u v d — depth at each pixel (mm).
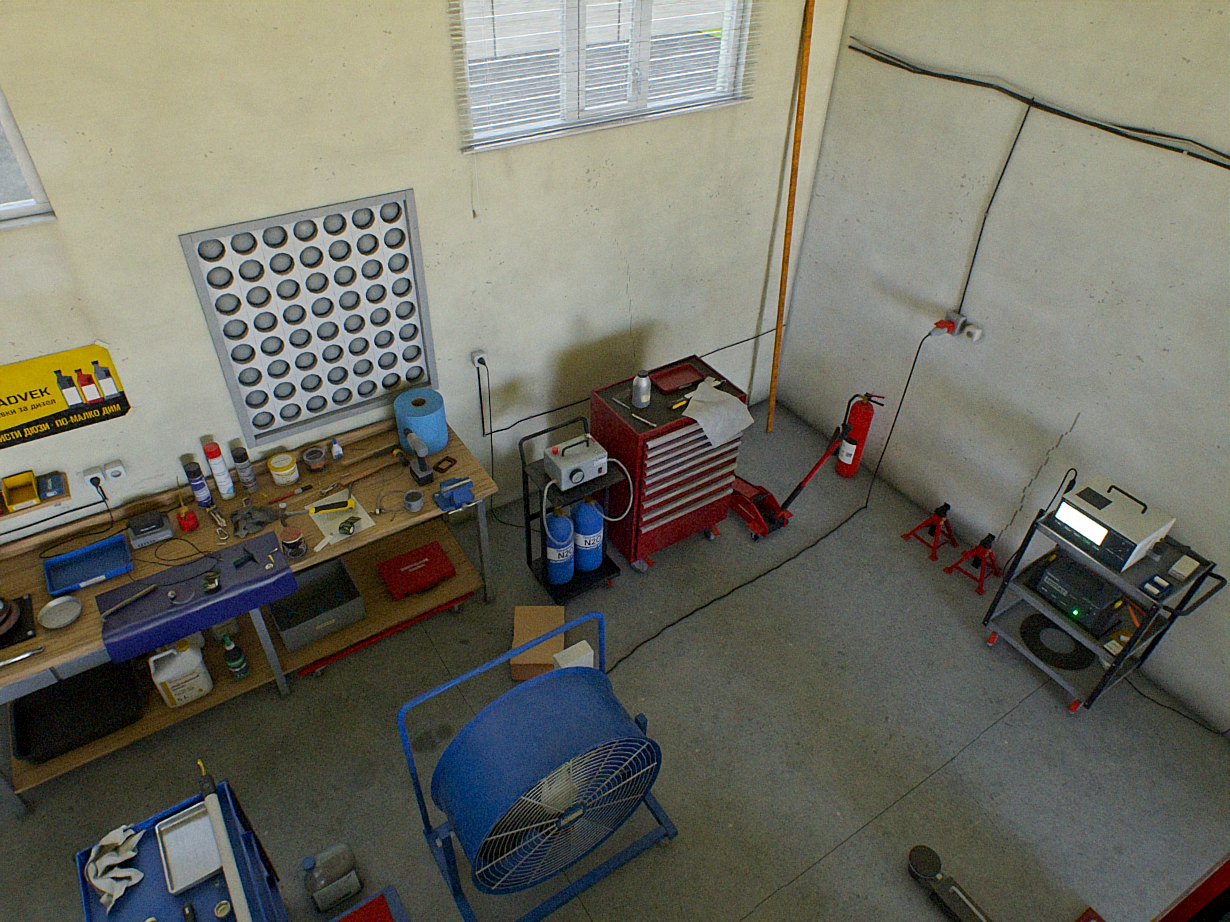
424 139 3441
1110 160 3459
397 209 3602
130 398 3355
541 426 4780
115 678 3748
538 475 3971
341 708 3853
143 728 3561
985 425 4438
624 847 3381
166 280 3180
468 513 4842
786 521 4862
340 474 3868
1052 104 3561
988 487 4557
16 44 2549
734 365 5482
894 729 3842
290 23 2932
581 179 3987
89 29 2628
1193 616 3803
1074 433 4009
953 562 4693
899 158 4345
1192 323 3396
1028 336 4048
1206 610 3741
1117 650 3688
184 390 3463
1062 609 3882
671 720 3848
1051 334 3942
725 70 4217
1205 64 3065
